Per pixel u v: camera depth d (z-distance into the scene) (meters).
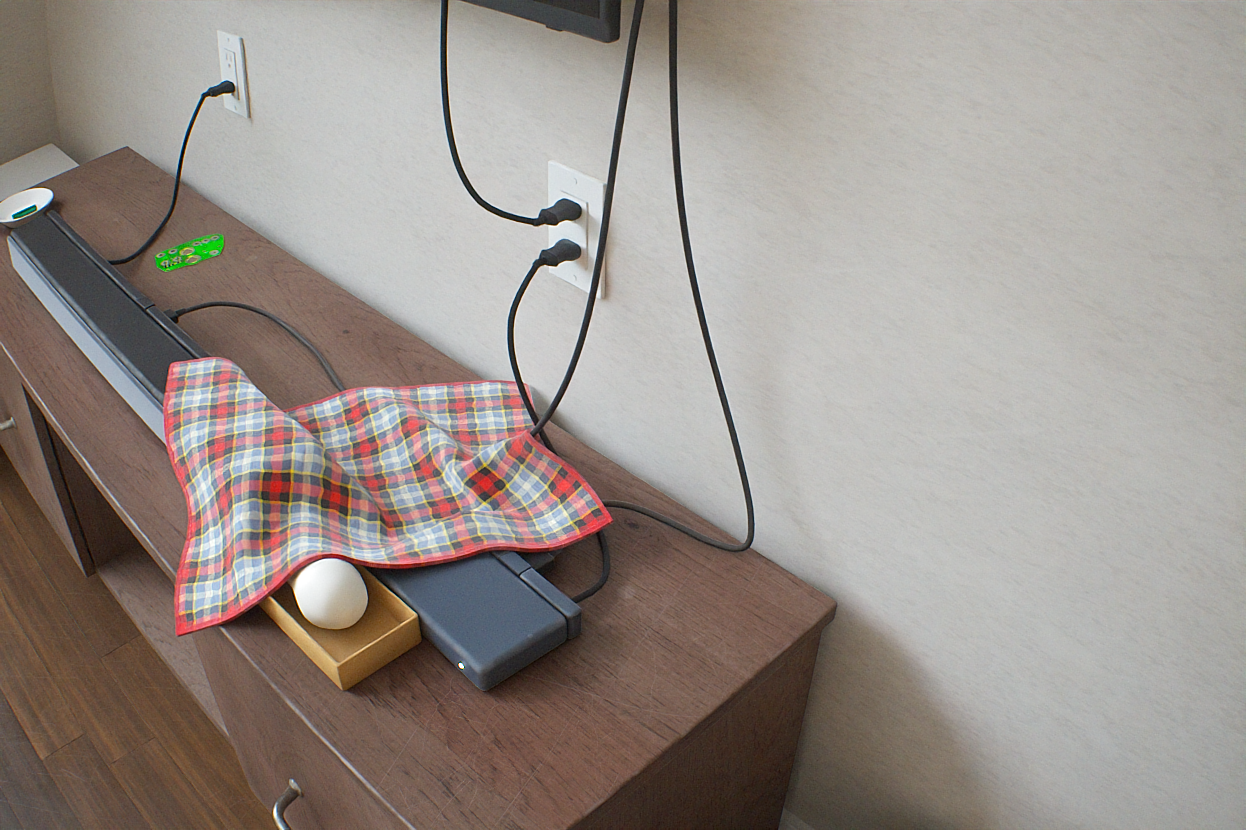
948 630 0.889
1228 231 0.588
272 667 0.835
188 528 0.947
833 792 1.094
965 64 0.669
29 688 1.328
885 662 0.959
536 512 0.973
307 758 0.893
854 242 0.796
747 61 0.791
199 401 1.001
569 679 0.844
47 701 1.315
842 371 0.856
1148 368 0.666
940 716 0.937
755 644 0.880
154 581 1.416
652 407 1.038
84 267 1.215
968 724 0.916
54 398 1.106
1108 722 0.802
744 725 0.915
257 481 0.921
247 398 1.007
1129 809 0.818
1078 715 0.822
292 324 1.235
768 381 0.918
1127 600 0.748
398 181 1.182
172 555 0.927
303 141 1.297
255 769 1.094
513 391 1.139
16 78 1.913
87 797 1.200
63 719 1.295
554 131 0.971
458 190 1.110
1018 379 0.744
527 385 1.158
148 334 1.099
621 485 1.032
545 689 0.835
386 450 1.050
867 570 0.928
